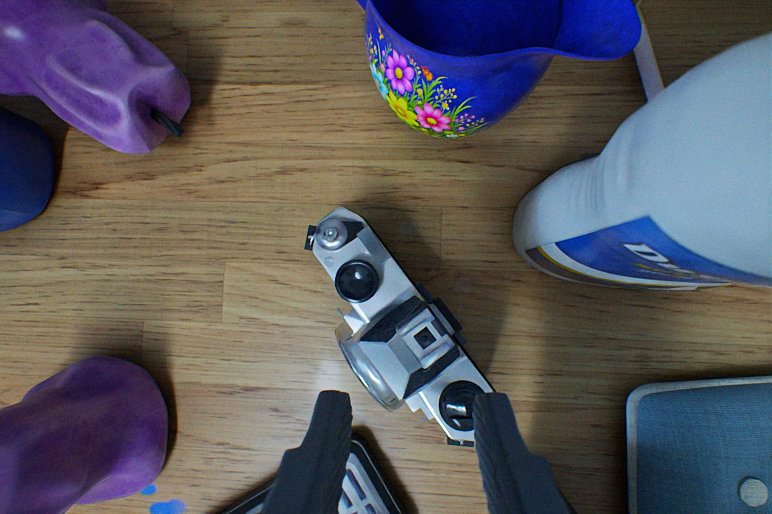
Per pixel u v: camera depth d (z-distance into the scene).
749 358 0.263
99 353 0.289
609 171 0.142
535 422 0.269
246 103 0.294
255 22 0.297
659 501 0.238
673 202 0.112
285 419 0.279
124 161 0.297
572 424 0.267
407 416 0.274
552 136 0.279
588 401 0.268
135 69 0.233
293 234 0.286
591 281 0.236
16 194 0.269
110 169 0.297
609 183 0.141
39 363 0.292
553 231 0.204
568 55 0.156
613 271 0.197
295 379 0.280
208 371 0.284
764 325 0.264
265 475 0.277
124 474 0.252
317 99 0.291
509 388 0.271
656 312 0.268
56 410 0.220
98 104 0.238
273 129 0.291
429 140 0.284
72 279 0.294
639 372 0.267
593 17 0.166
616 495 0.263
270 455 0.278
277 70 0.294
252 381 0.282
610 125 0.277
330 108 0.290
